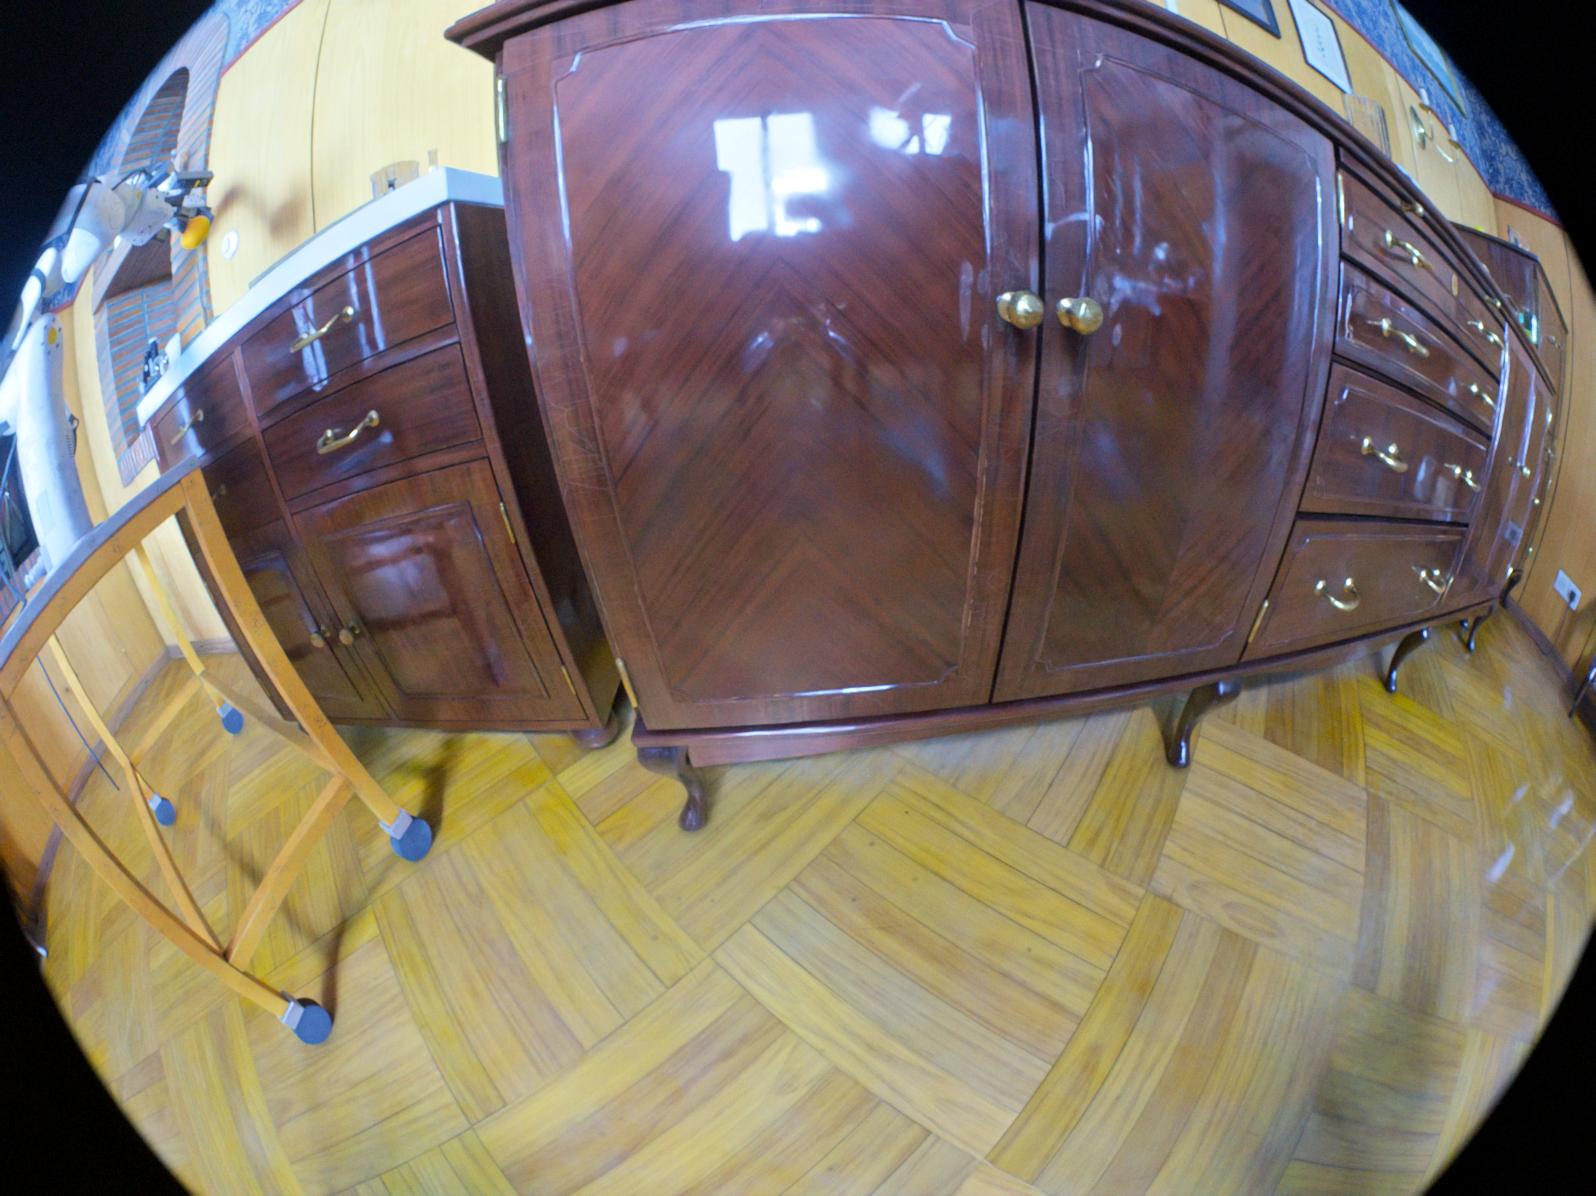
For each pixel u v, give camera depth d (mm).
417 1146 251
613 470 378
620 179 255
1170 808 608
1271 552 440
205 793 617
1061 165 250
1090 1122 303
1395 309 250
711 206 273
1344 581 468
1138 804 626
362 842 612
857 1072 400
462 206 345
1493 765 381
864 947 523
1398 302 243
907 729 549
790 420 364
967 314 321
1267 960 382
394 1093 302
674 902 581
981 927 526
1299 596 478
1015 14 175
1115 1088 328
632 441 366
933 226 284
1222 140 208
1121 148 234
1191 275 287
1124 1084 328
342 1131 218
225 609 573
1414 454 350
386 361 413
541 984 476
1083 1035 391
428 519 528
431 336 408
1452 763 455
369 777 523
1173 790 631
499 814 685
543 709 712
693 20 185
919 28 192
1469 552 442
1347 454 364
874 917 554
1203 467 385
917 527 418
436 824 660
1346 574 461
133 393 557
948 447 379
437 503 518
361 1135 228
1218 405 350
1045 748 735
